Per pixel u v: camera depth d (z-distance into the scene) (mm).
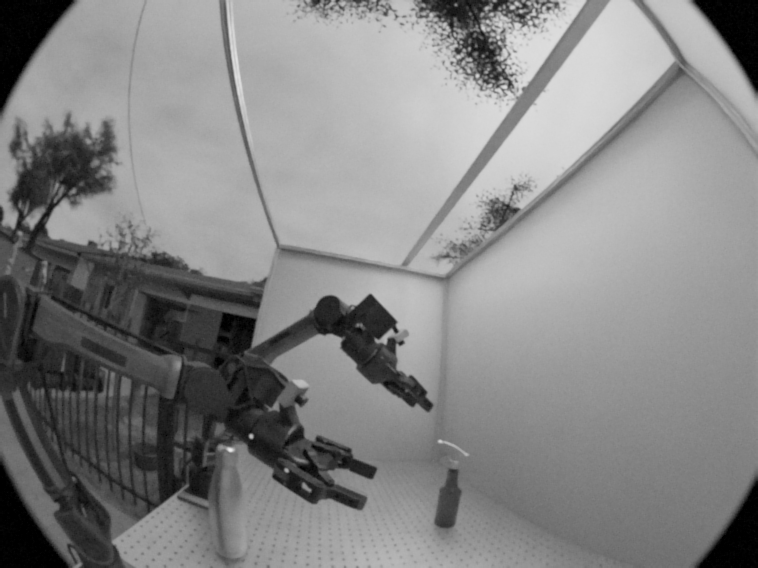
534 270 691
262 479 593
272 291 1131
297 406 988
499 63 1207
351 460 288
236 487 285
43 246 3804
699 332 175
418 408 1106
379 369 428
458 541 371
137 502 599
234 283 7292
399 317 1238
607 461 290
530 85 358
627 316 354
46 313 81
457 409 978
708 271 165
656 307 283
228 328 4341
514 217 799
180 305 5639
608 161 404
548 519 351
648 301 305
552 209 627
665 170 244
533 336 649
